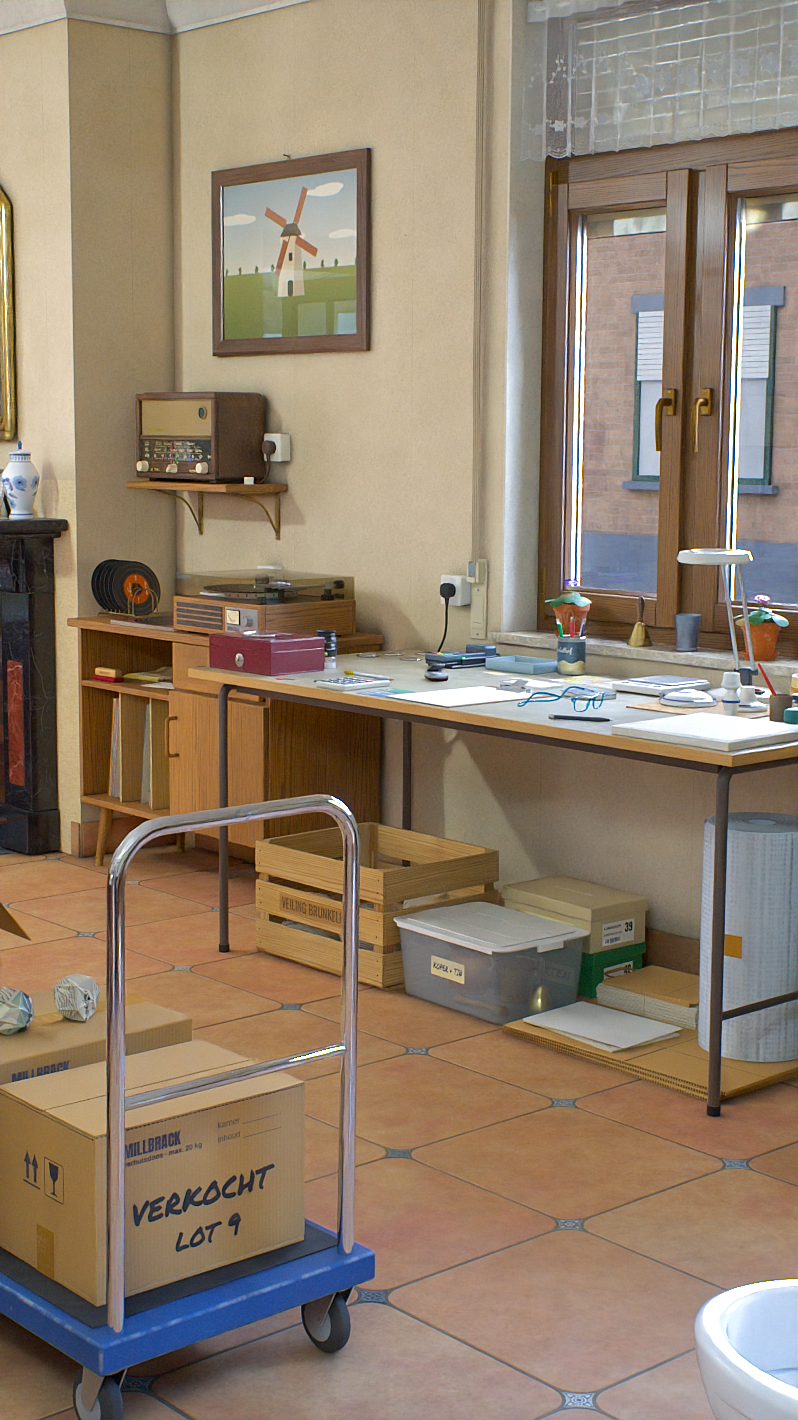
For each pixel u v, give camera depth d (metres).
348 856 2.859
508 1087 4.216
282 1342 3.037
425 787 5.723
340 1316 2.968
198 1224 2.862
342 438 5.869
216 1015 4.717
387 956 4.917
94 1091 2.912
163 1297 2.796
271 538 6.163
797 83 4.630
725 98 4.989
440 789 5.676
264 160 6.032
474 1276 3.277
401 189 5.587
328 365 5.888
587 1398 2.871
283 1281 2.859
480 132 5.301
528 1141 3.898
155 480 6.292
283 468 6.089
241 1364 2.966
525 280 5.347
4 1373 2.935
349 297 5.781
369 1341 3.042
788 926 4.275
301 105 5.881
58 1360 2.976
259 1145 2.918
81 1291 2.792
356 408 5.810
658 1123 4.005
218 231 6.203
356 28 5.671
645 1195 3.630
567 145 5.141
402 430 5.668
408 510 5.678
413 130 5.530
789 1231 3.473
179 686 5.821
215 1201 2.877
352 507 5.861
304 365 5.972
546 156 5.343
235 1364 2.966
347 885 2.866
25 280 6.386
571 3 5.117
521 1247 3.394
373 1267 2.966
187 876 6.176
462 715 4.432
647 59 5.165
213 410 5.982
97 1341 2.669
